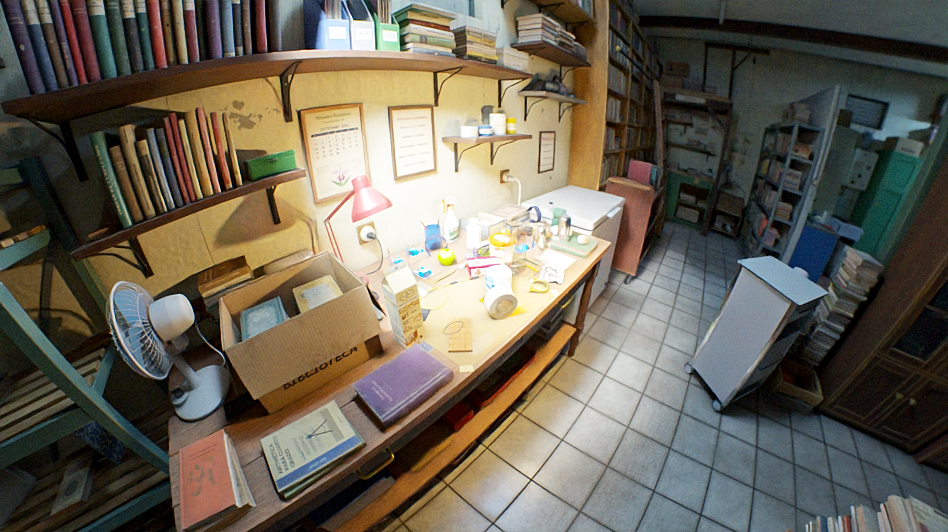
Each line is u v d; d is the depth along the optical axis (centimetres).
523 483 110.3
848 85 162.5
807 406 99.5
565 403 150.0
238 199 76.5
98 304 43.6
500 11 126.7
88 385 28.3
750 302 108.0
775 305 92.4
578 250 131.6
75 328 39.7
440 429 113.3
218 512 30.4
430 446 104.1
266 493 40.1
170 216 47.5
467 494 106.6
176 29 33.2
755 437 102.8
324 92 85.4
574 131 227.8
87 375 33.1
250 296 70.2
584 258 129.4
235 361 47.1
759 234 255.4
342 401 64.7
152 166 41.9
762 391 127.7
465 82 131.1
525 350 153.4
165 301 46.5
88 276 40.3
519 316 94.9
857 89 155.5
